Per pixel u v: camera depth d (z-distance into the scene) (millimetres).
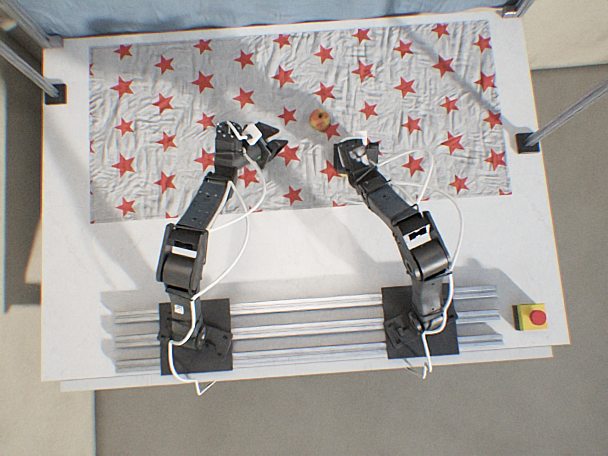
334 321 1358
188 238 1013
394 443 2031
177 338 1205
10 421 1474
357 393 2061
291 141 1465
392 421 2044
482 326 1384
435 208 1435
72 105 1485
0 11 1529
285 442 2033
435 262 1000
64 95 1477
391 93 1486
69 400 1846
